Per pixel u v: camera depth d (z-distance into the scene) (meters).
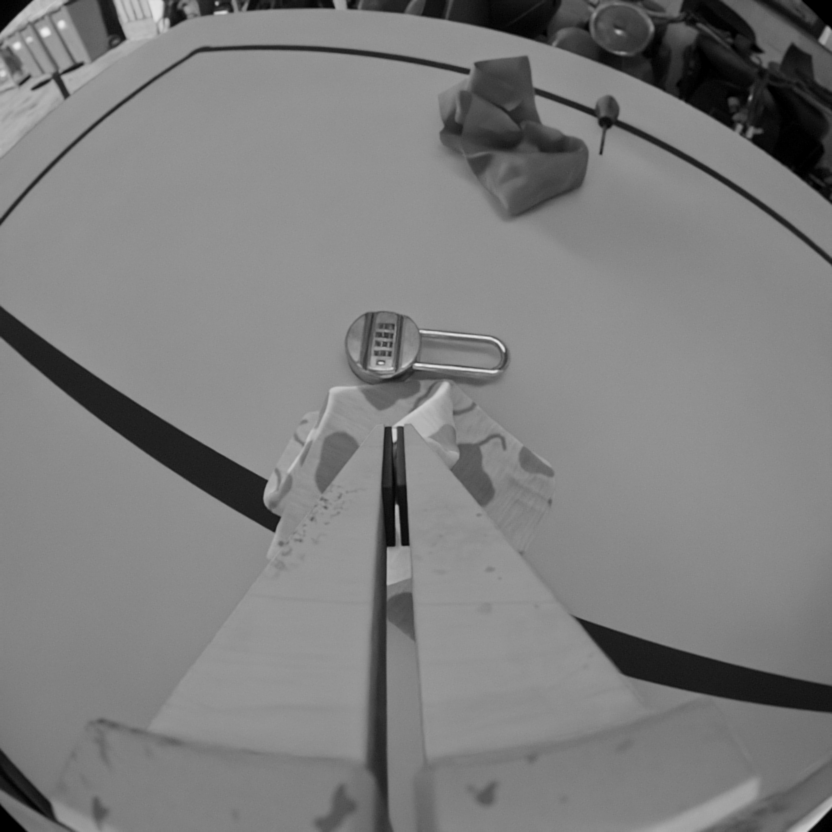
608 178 0.365
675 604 0.230
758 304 0.323
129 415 0.259
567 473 0.259
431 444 0.150
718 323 0.309
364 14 0.536
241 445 0.257
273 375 0.274
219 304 0.292
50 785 0.149
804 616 0.221
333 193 0.335
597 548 0.243
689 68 1.283
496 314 0.296
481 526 0.062
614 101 0.384
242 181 0.342
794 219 0.394
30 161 0.394
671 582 0.235
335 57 0.449
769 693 0.200
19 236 0.329
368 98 0.400
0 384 0.263
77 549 0.224
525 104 0.314
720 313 0.313
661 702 0.206
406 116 0.385
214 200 0.333
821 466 0.267
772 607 0.226
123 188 0.346
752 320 0.314
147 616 0.215
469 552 0.056
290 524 0.236
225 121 0.385
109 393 0.264
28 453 0.244
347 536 0.060
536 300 0.302
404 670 0.215
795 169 1.222
